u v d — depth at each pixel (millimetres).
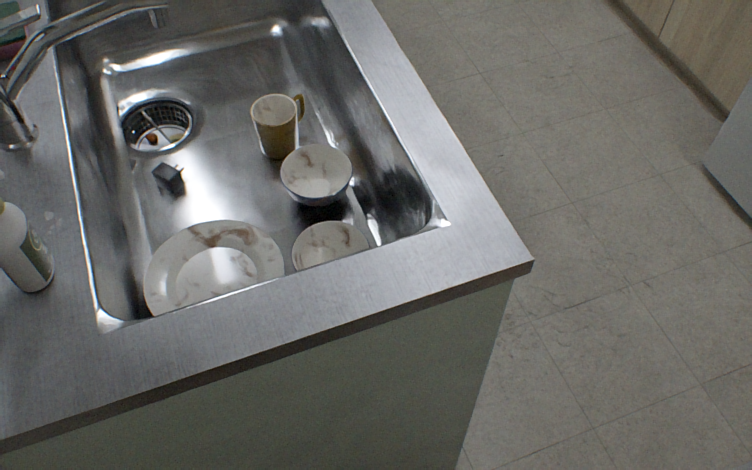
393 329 838
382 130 1000
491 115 2173
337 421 1014
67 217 864
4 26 811
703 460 1528
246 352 754
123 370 741
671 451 1540
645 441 1554
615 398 1614
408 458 1313
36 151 930
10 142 921
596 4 2517
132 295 984
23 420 708
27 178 902
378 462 1259
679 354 1682
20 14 817
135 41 1309
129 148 1198
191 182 1146
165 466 907
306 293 799
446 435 1287
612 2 2524
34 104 985
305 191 1120
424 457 1350
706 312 1752
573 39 2397
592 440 1555
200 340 762
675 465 1522
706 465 1522
